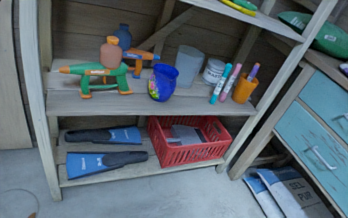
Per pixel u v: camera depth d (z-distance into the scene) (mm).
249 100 1087
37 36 416
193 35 981
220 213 1127
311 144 854
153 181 1123
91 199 930
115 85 704
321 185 825
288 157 1464
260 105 995
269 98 952
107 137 1032
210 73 994
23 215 761
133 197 1016
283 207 1106
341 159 749
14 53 659
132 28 843
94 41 814
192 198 1134
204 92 959
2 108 764
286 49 938
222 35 1045
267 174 1226
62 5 669
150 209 1003
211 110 866
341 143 751
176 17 830
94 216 881
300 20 910
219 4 565
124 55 755
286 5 1055
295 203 1087
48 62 715
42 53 683
